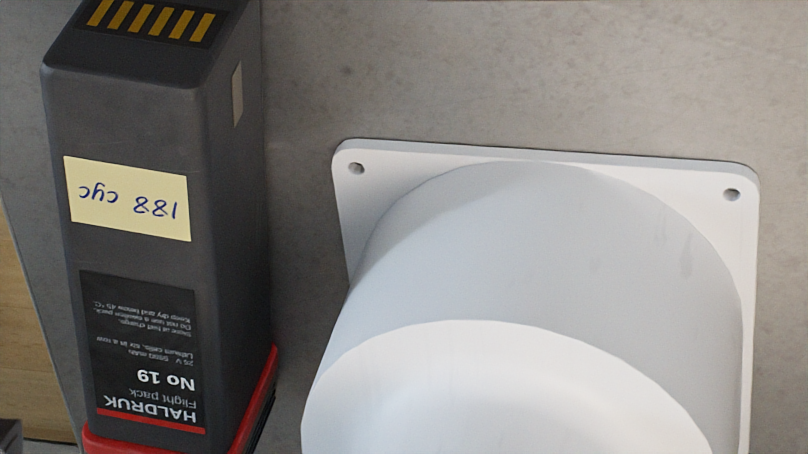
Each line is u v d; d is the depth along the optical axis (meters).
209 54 0.474
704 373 0.487
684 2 0.475
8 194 0.584
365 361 0.485
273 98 0.530
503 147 0.522
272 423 0.629
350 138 0.534
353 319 0.498
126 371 0.539
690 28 0.480
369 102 0.523
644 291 0.484
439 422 0.470
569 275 0.478
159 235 0.498
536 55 0.497
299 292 0.582
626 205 0.505
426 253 0.496
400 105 0.521
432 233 0.503
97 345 0.534
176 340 0.524
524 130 0.516
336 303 0.582
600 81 0.498
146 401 0.546
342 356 0.486
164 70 0.468
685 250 0.507
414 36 0.503
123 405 0.549
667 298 0.489
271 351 0.595
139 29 0.482
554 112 0.509
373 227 0.548
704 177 0.505
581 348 0.463
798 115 0.490
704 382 0.485
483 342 0.470
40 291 0.612
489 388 0.473
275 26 0.512
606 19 0.484
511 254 0.483
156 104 0.467
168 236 0.497
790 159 0.501
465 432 0.464
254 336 0.567
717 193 0.507
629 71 0.494
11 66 0.546
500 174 0.513
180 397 0.541
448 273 0.484
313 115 0.531
